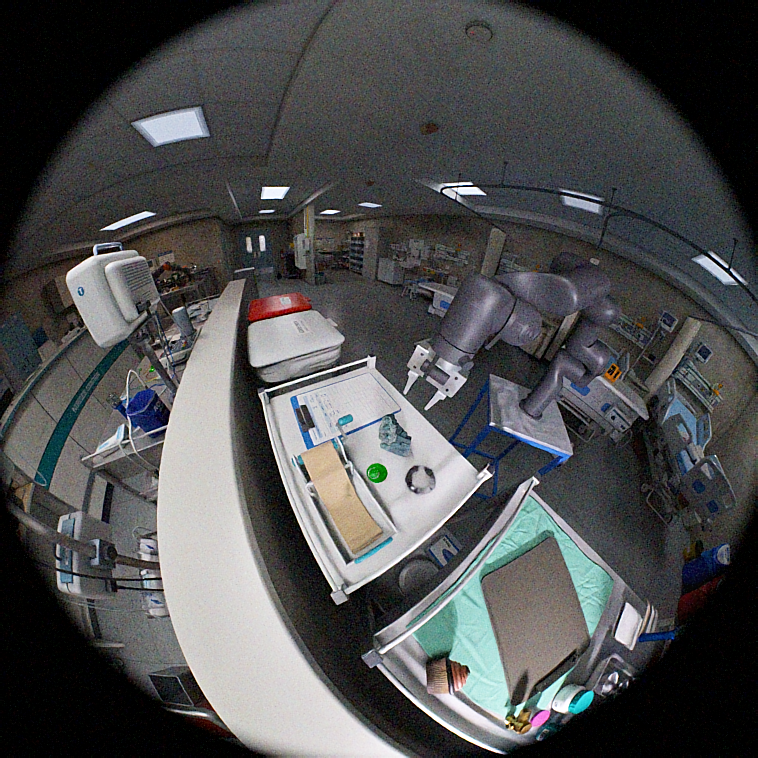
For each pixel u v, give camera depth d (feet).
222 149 2.490
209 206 6.810
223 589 0.333
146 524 1.551
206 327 2.052
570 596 0.386
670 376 3.173
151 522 1.652
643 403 2.114
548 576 0.555
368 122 2.320
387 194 8.955
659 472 2.764
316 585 1.017
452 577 0.689
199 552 0.412
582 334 1.198
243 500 0.717
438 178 6.209
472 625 0.437
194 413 0.997
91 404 1.560
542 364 9.184
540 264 8.222
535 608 0.415
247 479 1.098
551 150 1.575
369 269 20.795
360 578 0.783
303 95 1.196
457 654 0.306
